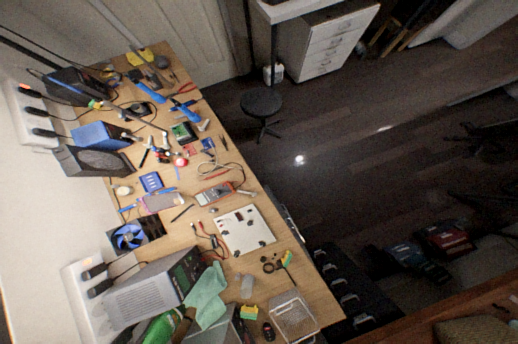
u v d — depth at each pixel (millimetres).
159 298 316
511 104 1410
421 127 1398
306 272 442
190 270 384
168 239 474
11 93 418
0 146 355
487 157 1320
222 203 490
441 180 1296
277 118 1468
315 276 439
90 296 316
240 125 1468
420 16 1157
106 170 430
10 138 379
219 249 463
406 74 1513
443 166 1319
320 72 1434
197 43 1116
